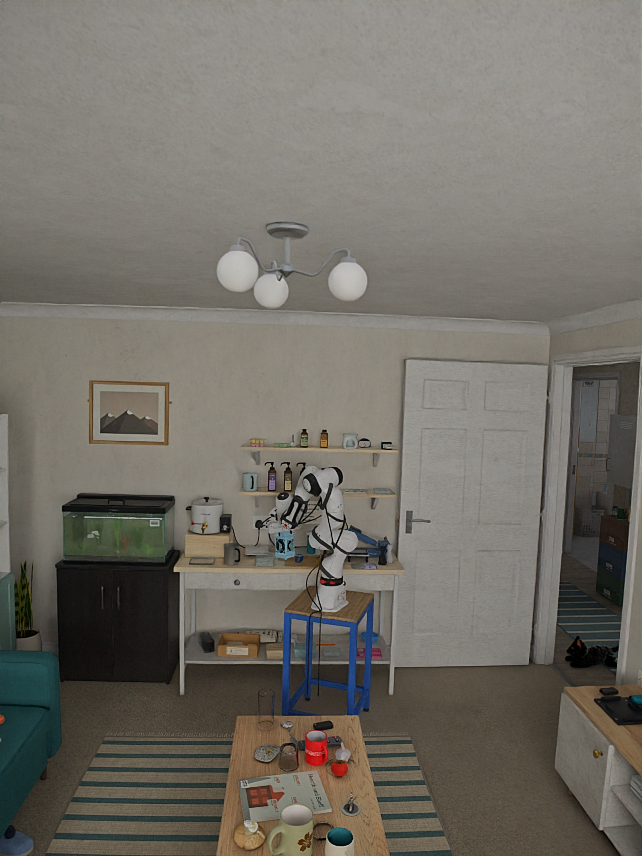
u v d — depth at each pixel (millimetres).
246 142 1154
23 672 2461
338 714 3246
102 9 729
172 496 3711
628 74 841
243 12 736
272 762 2094
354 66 862
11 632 3260
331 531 2976
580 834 2327
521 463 3787
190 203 1557
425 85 910
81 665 3448
